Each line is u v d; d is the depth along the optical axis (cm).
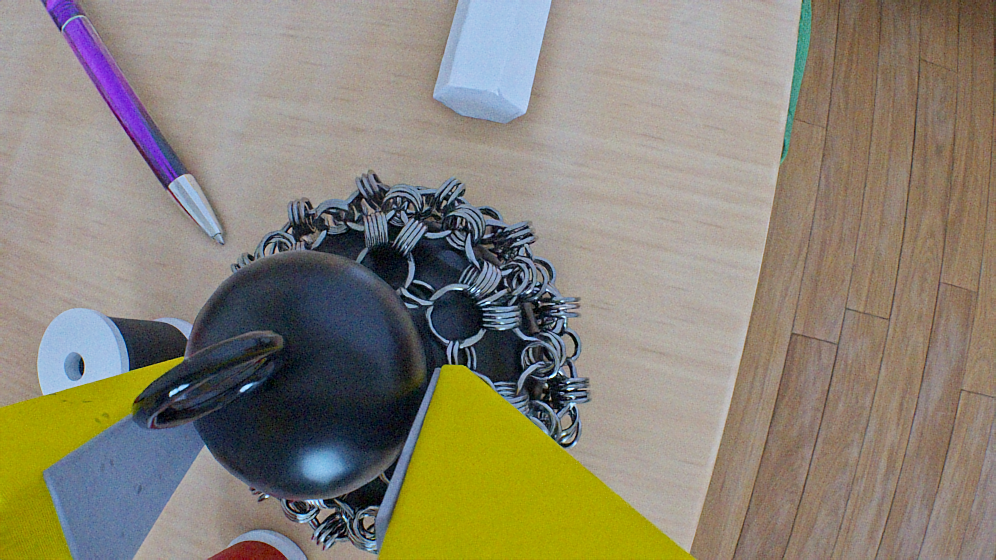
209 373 6.2
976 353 82.7
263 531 16.4
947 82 87.8
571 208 16.8
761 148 16.5
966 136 86.5
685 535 15.5
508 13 15.3
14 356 18.2
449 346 13.1
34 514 5.7
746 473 84.7
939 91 87.8
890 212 86.8
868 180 87.7
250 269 9.3
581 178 16.9
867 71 89.5
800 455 84.2
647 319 16.3
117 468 7.3
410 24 17.9
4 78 19.6
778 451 84.6
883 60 89.4
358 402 8.6
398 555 5.0
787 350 86.3
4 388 18.1
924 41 89.0
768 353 86.4
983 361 82.4
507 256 15.7
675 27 17.1
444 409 8.5
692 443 15.8
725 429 85.8
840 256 86.8
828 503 82.8
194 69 18.6
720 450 85.5
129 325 14.5
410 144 17.5
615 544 5.2
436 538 5.3
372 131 17.6
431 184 17.3
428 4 17.9
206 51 18.6
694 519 15.6
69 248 18.3
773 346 86.5
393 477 6.7
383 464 9.2
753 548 83.3
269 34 18.4
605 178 16.8
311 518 13.9
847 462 83.2
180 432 9.0
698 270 16.3
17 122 19.2
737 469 85.0
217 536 16.7
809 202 88.2
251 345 6.6
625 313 16.3
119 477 7.3
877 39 89.9
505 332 14.0
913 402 83.1
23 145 19.1
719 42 16.9
